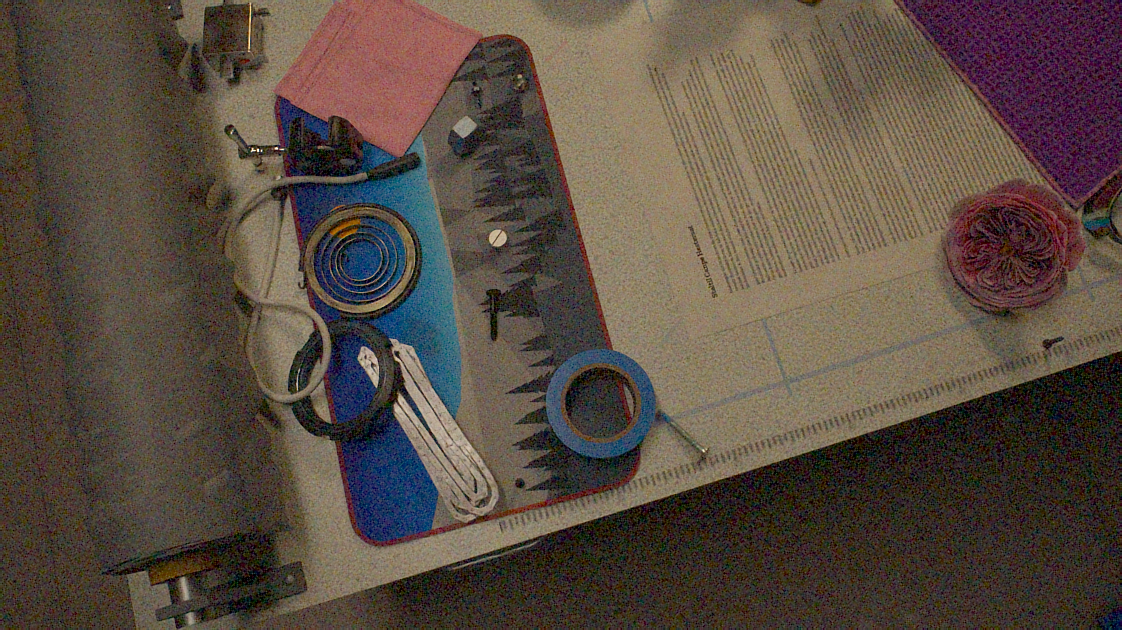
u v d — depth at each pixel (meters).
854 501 1.435
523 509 0.656
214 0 0.773
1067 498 1.431
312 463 0.670
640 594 1.403
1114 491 1.433
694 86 0.745
